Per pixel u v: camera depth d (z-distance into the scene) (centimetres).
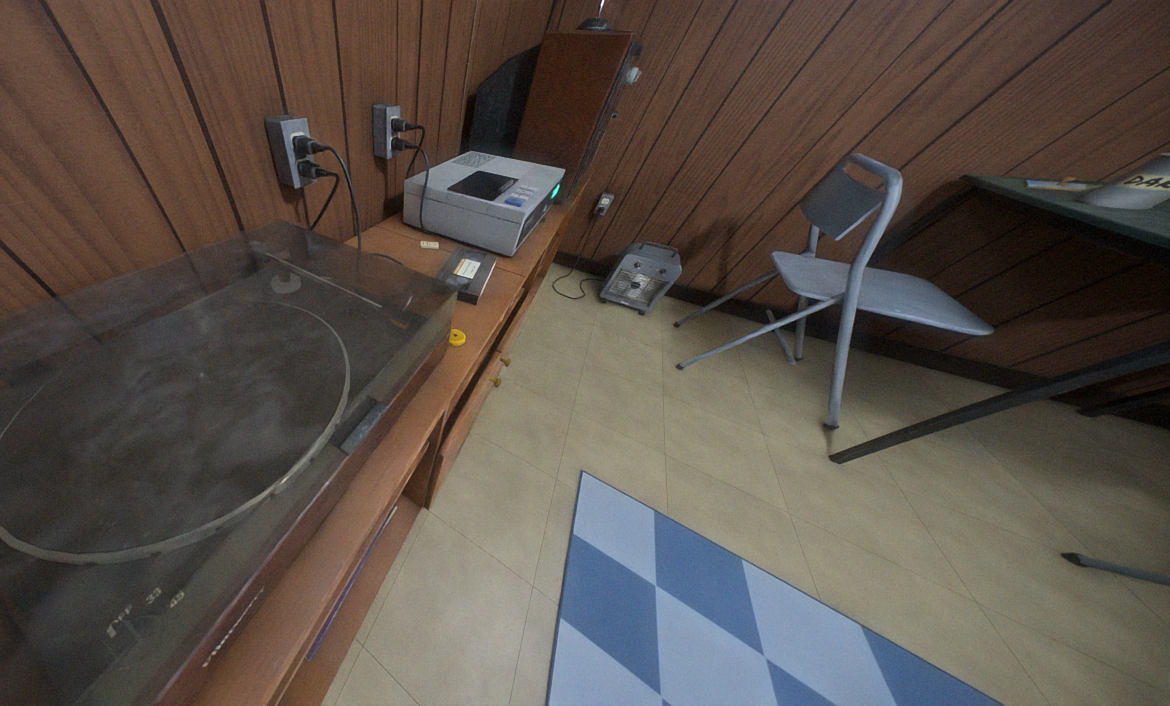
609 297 170.7
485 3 95.2
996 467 114.7
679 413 120.3
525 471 99.2
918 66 111.7
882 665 75.2
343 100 63.8
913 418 127.1
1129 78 101.9
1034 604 87.7
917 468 111.7
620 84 92.9
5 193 33.8
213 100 45.1
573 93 88.0
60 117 34.8
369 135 74.0
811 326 158.3
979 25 105.1
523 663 69.2
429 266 71.9
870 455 113.7
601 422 114.8
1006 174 115.8
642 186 159.8
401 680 66.3
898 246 133.2
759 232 148.7
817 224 102.4
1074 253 119.3
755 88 127.5
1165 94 101.6
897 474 109.4
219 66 44.3
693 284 172.5
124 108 38.3
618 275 166.0
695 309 173.0
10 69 31.6
